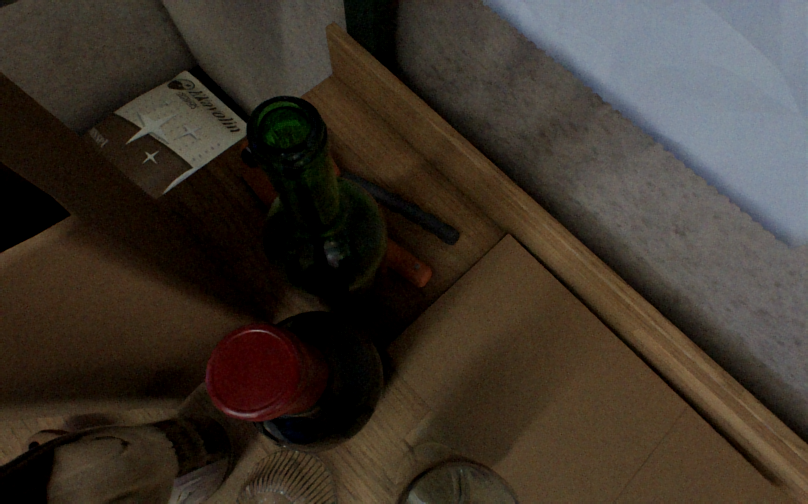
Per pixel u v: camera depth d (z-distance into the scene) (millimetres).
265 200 423
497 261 438
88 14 1090
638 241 397
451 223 468
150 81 1349
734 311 367
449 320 417
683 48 82
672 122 95
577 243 393
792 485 382
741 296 350
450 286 445
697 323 414
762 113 80
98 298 209
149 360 302
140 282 219
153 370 317
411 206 437
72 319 209
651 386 408
